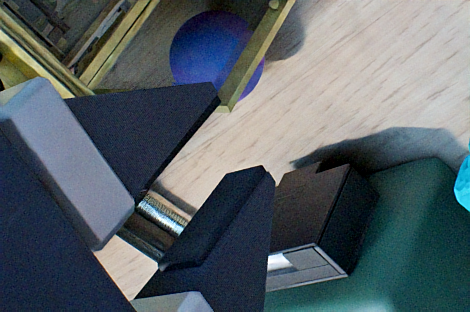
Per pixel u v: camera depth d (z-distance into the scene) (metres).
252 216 0.167
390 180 0.360
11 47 0.233
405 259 0.321
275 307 0.351
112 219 0.137
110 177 0.138
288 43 0.346
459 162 0.356
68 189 0.132
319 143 0.382
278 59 0.355
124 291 0.561
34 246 0.116
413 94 0.340
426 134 0.352
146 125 0.151
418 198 0.340
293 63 0.353
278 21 0.252
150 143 0.151
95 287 0.122
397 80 0.338
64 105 0.135
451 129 0.345
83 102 0.142
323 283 0.340
